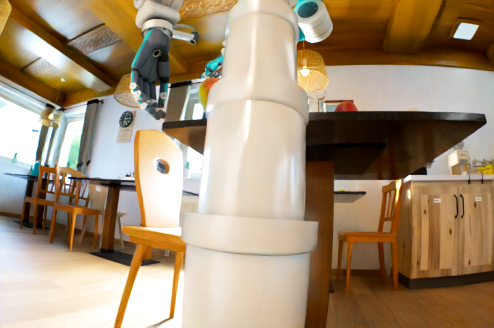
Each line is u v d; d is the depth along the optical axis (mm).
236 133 250
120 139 3420
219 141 259
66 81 3776
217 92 276
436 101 2252
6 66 2920
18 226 2501
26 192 3047
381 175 949
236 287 202
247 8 302
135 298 1171
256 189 232
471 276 1341
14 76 3120
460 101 2155
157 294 1306
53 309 770
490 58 2025
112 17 2228
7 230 2035
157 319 956
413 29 2042
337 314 1146
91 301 985
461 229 1419
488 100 2029
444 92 2240
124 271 1693
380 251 1854
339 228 2281
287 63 292
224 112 265
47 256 1565
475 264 1304
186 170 2937
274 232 209
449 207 1490
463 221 1427
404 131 490
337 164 803
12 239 1726
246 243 205
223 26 2600
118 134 3462
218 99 271
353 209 2286
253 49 284
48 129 3891
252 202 230
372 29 2351
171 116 3083
